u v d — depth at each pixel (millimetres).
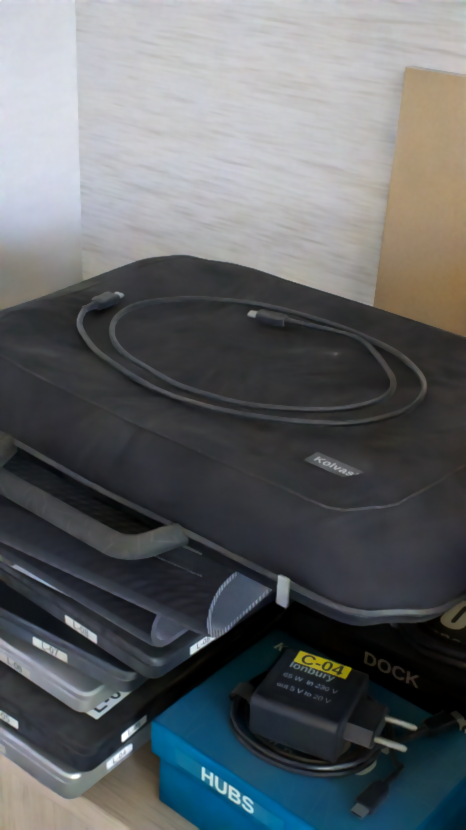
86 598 677
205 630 606
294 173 1098
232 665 740
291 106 1073
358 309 828
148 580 618
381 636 782
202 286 873
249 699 703
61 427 678
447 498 601
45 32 1176
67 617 731
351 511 586
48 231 1271
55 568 690
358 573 558
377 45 995
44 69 1191
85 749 697
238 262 1182
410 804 641
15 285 1256
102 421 672
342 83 1030
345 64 1022
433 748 680
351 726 654
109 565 631
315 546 571
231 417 682
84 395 693
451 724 690
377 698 718
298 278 1140
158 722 692
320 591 566
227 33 1089
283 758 659
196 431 656
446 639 771
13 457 711
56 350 756
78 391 697
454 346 779
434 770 665
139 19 1150
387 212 1025
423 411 697
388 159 1028
